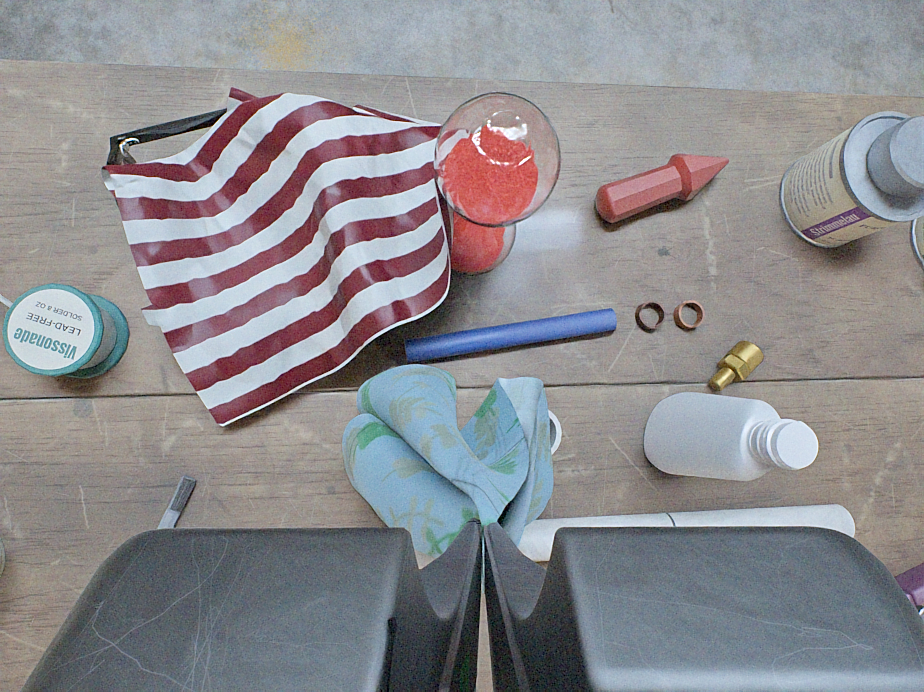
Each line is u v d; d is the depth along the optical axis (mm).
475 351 368
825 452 400
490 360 378
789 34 1410
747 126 415
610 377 386
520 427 281
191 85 371
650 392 389
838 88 1413
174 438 351
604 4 1359
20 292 348
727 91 416
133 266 357
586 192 396
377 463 240
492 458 283
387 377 285
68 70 363
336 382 365
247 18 1256
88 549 340
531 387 327
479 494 143
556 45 1335
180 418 352
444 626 57
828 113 424
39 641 332
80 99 362
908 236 423
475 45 1312
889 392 409
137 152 363
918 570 392
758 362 380
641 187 372
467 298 380
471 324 378
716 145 411
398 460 232
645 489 382
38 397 346
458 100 391
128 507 344
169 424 351
